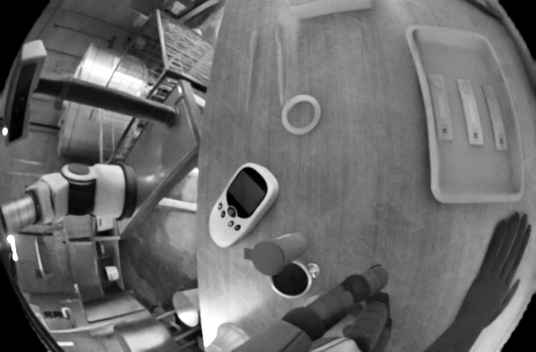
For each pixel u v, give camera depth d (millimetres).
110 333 1231
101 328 1294
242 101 314
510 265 109
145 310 2021
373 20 222
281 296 260
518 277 94
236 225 273
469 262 152
